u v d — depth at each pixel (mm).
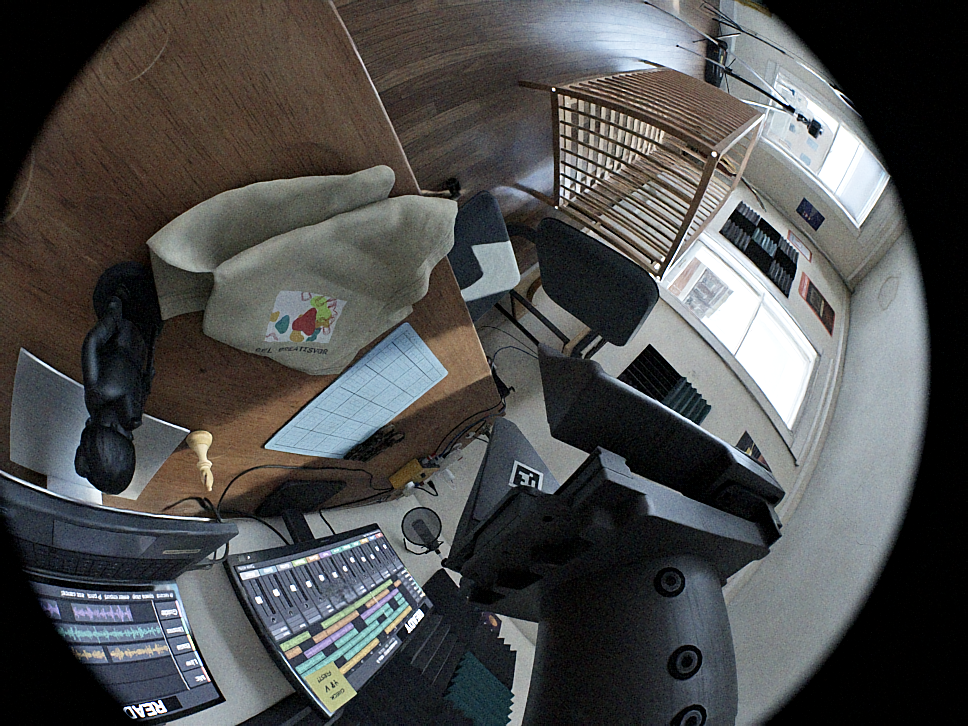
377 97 148
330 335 293
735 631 527
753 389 1199
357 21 360
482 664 666
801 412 994
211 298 160
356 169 189
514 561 65
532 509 56
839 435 663
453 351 524
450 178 1023
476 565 71
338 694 216
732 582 815
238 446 329
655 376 1449
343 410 433
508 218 1412
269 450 384
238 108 97
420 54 540
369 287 287
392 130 178
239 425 305
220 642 217
